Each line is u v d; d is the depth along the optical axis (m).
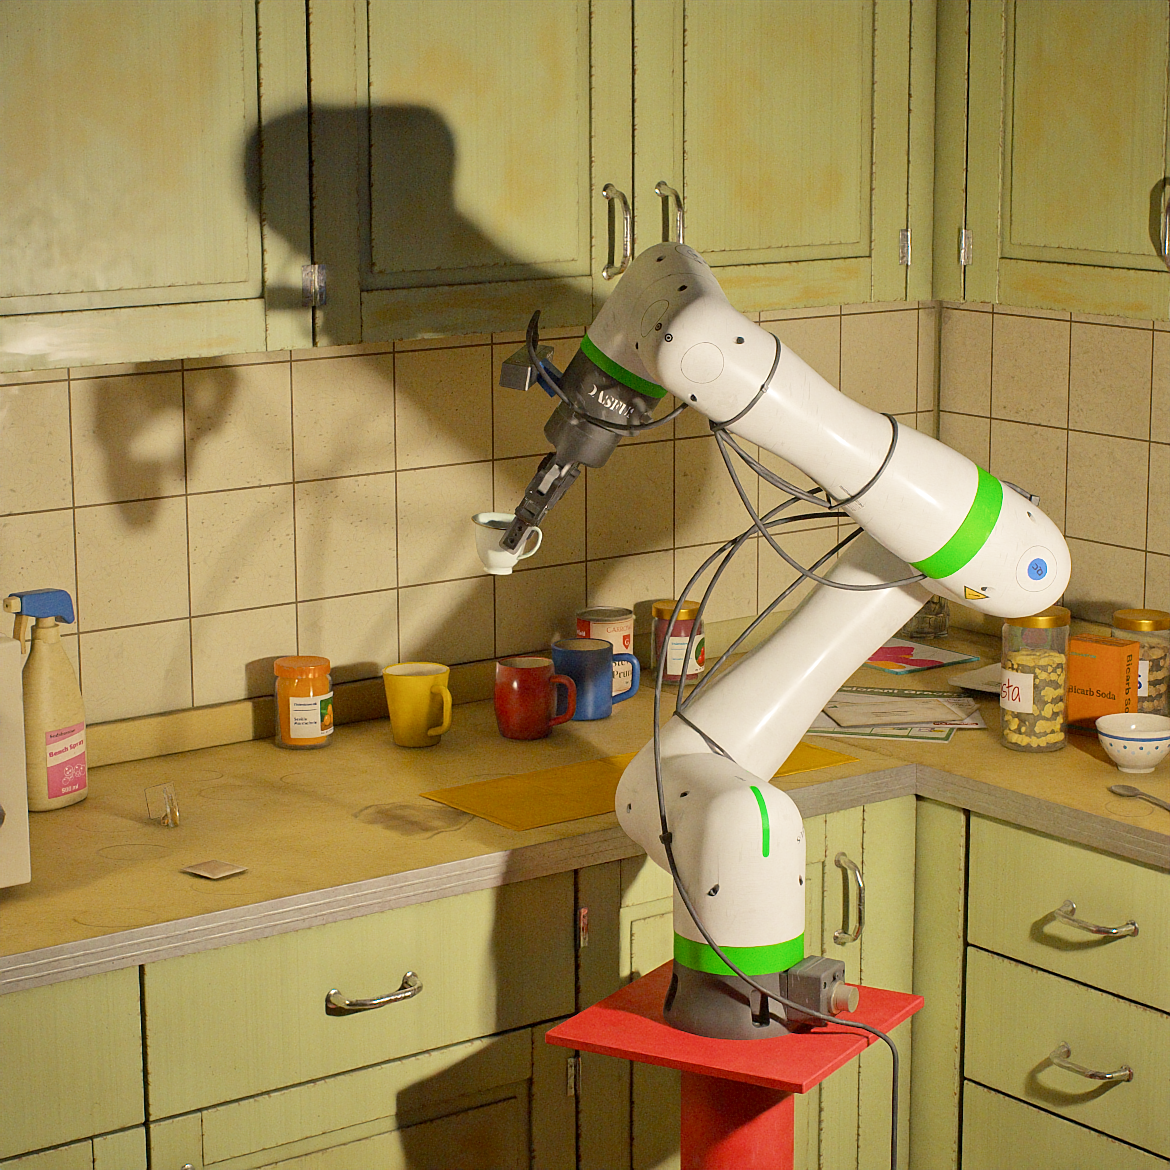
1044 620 3.443
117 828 3.164
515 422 3.743
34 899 2.905
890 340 4.126
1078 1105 3.293
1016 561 2.910
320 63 3.117
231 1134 2.922
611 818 3.198
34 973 2.745
